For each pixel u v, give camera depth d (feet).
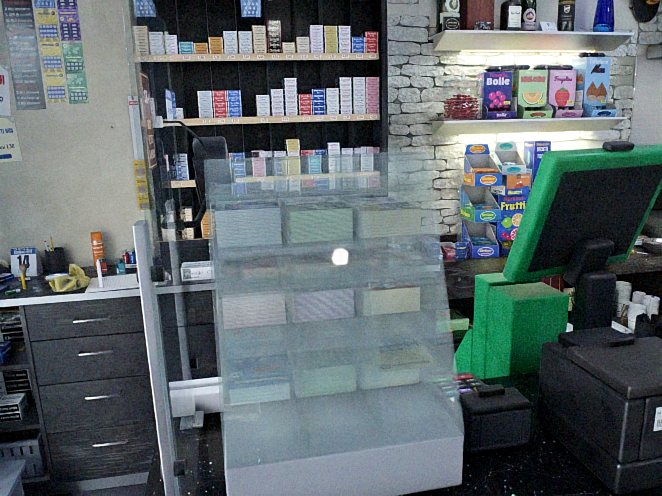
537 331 3.079
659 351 2.199
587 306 3.124
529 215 2.894
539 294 3.099
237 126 7.674
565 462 2.258
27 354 6.597
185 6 7.189
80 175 7.476
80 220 7.611
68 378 6.764
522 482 2.144
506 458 2.300
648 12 8.500
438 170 8.482
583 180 2.835
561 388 2.333
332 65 7.739
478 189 8.478
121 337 6.779
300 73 7.678
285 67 7.619
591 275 3.102
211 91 7.187
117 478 7.408
